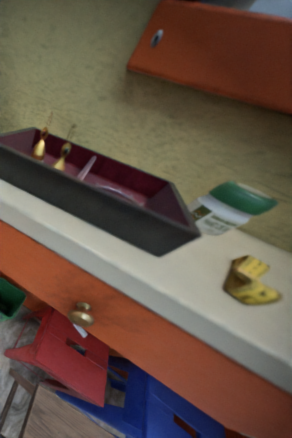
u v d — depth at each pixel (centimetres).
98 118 22.5
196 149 19.4
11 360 80.4
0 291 86.1
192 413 42.3
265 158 17.2
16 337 87.7
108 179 21.1
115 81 19.5
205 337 11.6
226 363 12.4
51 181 13.6
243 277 12.5
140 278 11.5
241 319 10.9
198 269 13.6
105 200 12.4
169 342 14.5
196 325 11.3
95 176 21.5
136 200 17.8
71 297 18.9
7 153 13.9
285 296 13.8
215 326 10.6
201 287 12.1
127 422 42.3
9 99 27.3
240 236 20.4
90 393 40.3
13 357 66.8
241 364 11.9
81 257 13.3
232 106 16.3
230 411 16.2
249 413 14.8
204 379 15.2
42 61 21.9
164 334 14.2
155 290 11.3
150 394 43.0
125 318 15.8
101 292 15.2
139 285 11.8
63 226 13.4
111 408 48.6
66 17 18.4
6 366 78.3
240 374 12.4
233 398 14.6
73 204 14.0
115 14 16.6
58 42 20.0
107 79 19.7
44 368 43.7
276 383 10.8
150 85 18.2
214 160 19.2
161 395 43.4
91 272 13.8
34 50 21.6
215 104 16.7
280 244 20.7
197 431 40.6
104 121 22.4
